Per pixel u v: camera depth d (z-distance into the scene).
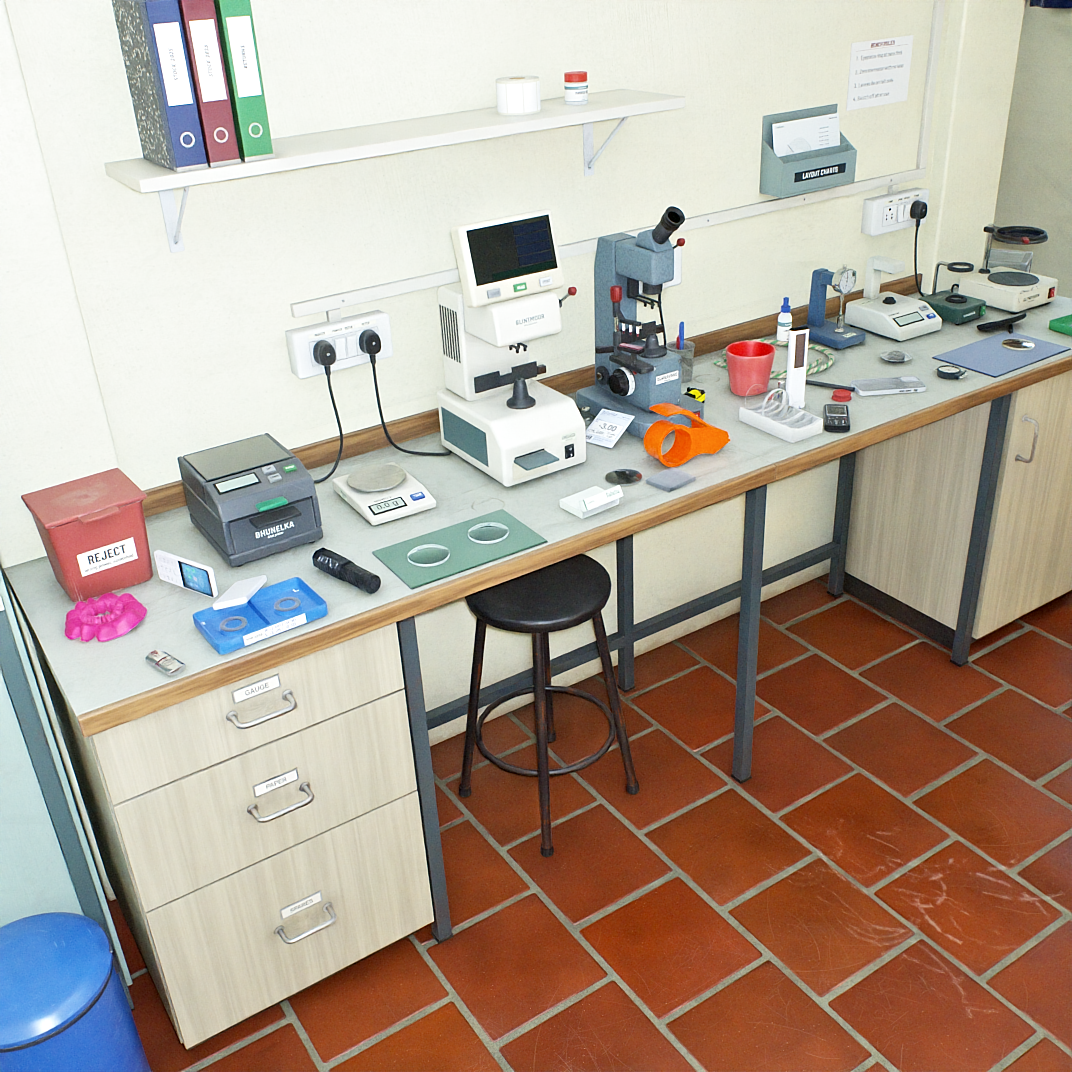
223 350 2.056
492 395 2.195
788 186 2.562
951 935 2.152
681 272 2.527
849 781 2.544
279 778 1.810
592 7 2.201
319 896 1.957
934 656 2.948
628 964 2.129
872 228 2.819
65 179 1.803
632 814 2.484
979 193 2.987
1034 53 4.491
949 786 2.514
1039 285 2.854
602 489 2.062
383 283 2.177
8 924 1.794
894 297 2.822
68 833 1.872
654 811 2.489
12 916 1.878
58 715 2.030
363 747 1.885
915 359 2.608
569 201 2.343
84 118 1.784
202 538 1.999
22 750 1.774
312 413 2.204
